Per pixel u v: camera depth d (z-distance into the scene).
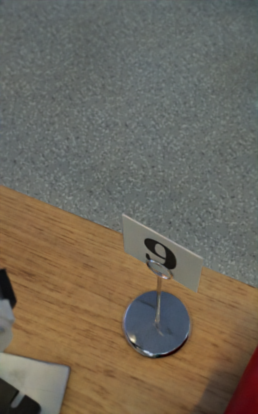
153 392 0.673
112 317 0.707
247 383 0.631
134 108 1.719
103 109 1.719
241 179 1.626
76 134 1.686
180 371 0.682
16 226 0.754
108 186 1.620
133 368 0.684
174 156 1.656
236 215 1.584
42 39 1.819
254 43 1.808
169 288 0.721
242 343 0.694
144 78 1.761
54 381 0.668
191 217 1.582
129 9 1.864
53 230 0.752
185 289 0.720
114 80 1.758
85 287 0.722
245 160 1.650
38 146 1.671
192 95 1.736
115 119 1.705
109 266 0.732
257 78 1.758
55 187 1.620
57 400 0.660
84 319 0.706
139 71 1.771
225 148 1.665
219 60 1.785
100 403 0.669
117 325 0.703
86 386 0.676
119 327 0.702
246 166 1.642
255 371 0.634
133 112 1.714
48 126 1.697
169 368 0.683
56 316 0.708
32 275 0.728
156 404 0.668
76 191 1.615
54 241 0.746
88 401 0.670
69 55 1.795
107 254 0.739
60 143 1.675
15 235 0.749
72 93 1.741
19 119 1.707
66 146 1.671
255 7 1.863
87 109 1.719
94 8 1.866
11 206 0.765
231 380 0.678
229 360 0.687
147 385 0.676
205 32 1.826
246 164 1.645
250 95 1.734
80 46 1.808
